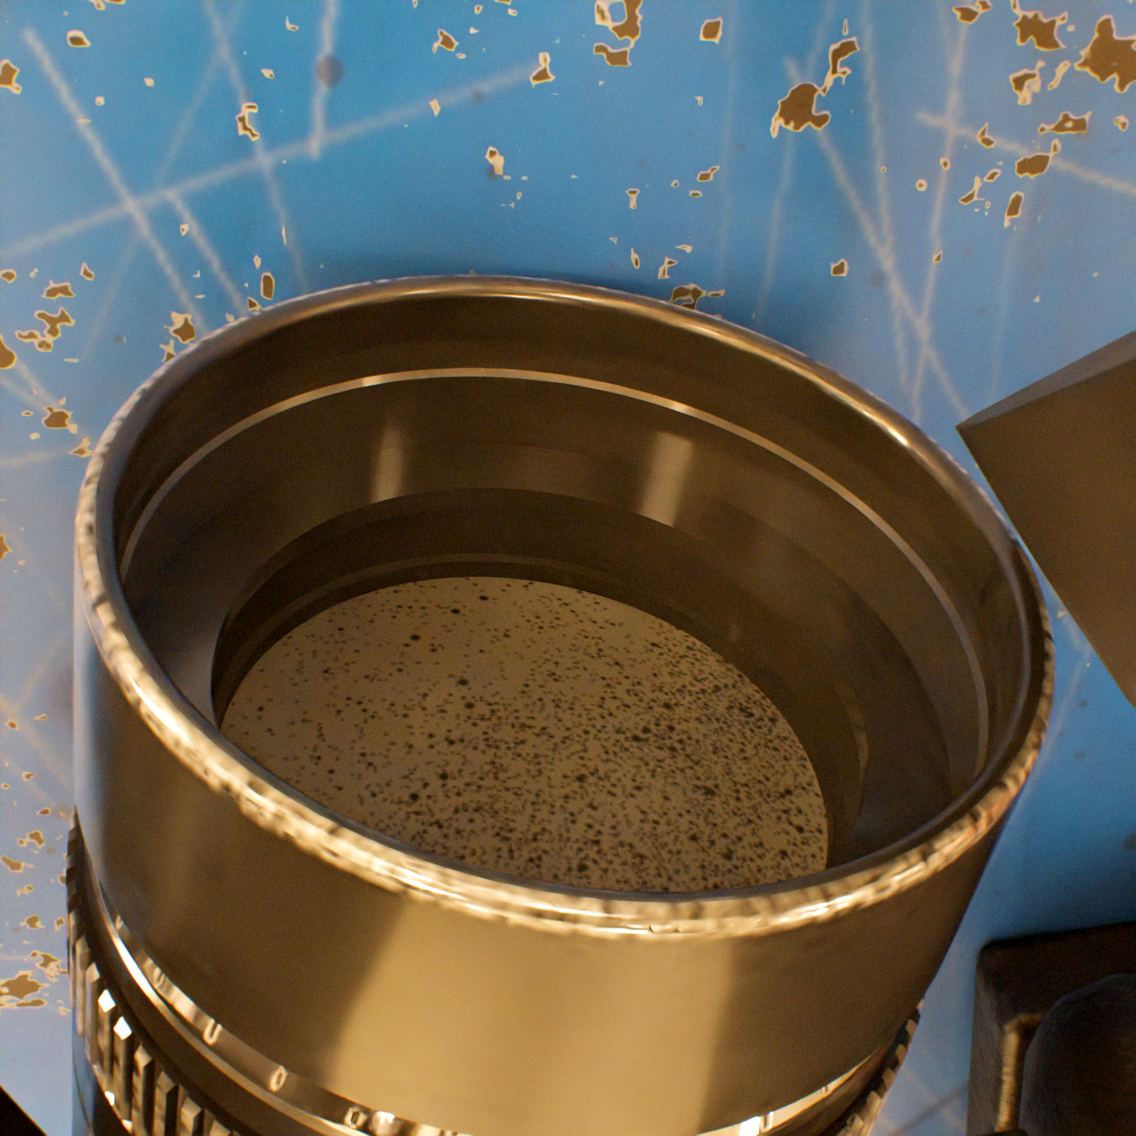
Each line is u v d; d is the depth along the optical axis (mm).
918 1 118
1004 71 122
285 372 120
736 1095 97
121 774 96
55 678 147
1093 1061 156
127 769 95
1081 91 123
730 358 127
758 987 91
